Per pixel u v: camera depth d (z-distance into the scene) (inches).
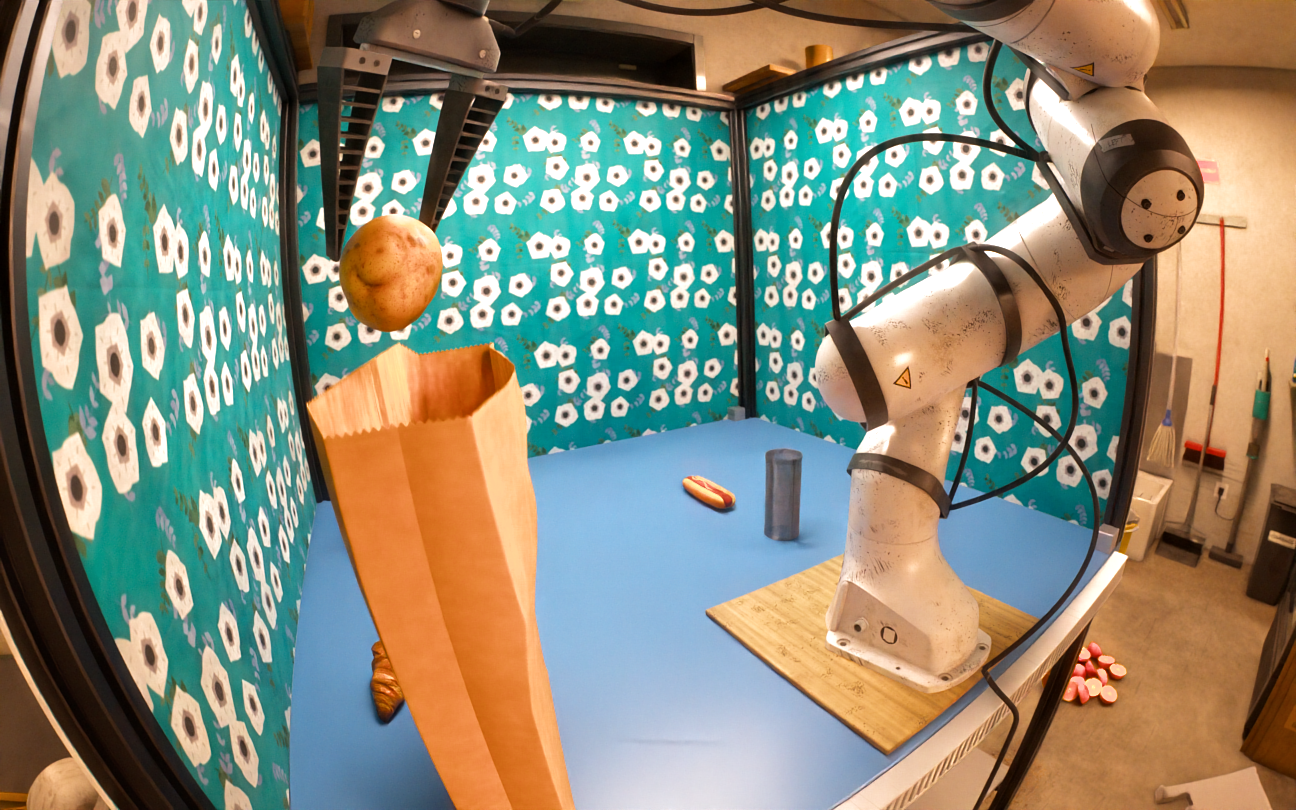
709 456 53.93
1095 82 10.18
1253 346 65.27
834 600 25.69
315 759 16.94
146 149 10.77
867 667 22.67
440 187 13.99
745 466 50.73
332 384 44.46
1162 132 8.82
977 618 22.12
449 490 9.42
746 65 67.27
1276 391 61.39
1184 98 64.44
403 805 15.61
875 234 46.57
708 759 18.71
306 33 34.53
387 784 16.48
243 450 22.97
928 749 17.75
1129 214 10.30
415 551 9.59
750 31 66.30
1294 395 57.40
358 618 27.55
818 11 70.98
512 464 11.90
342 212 11.37
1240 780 28.43
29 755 9.51
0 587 3.61
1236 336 68.67
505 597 10.10
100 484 8.39
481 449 9.48
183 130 13.88
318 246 41.22
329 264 42.12
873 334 19.09
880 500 22.63
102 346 9.04
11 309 3.93
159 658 9.34
